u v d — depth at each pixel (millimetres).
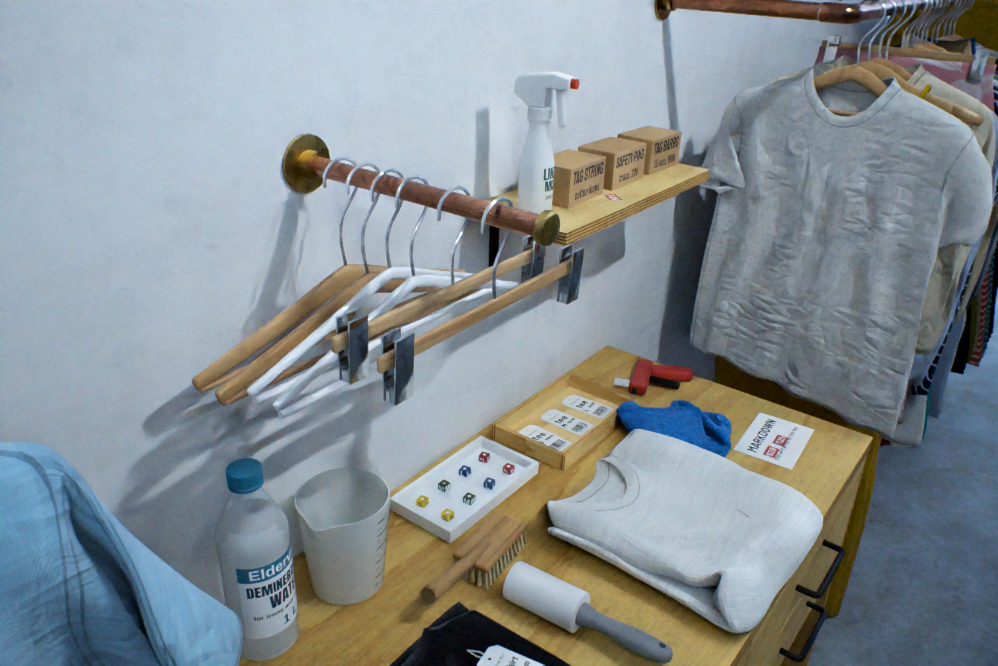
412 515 1173
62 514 458
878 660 2118
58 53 676
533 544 1146
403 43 990
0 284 694
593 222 1139
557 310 1503
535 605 1001
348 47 923
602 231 1555
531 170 1121
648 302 1837
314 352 1023
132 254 784
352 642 976
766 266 1670
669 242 1832
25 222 695
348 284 945
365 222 890
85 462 809
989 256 2189
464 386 1326
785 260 1628
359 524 965
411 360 712
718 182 1680
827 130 1491
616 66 1414
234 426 953
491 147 1194
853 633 2199
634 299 1769
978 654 2148
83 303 759
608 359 1663
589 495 1236
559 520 1125
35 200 696
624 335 1783
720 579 1015
